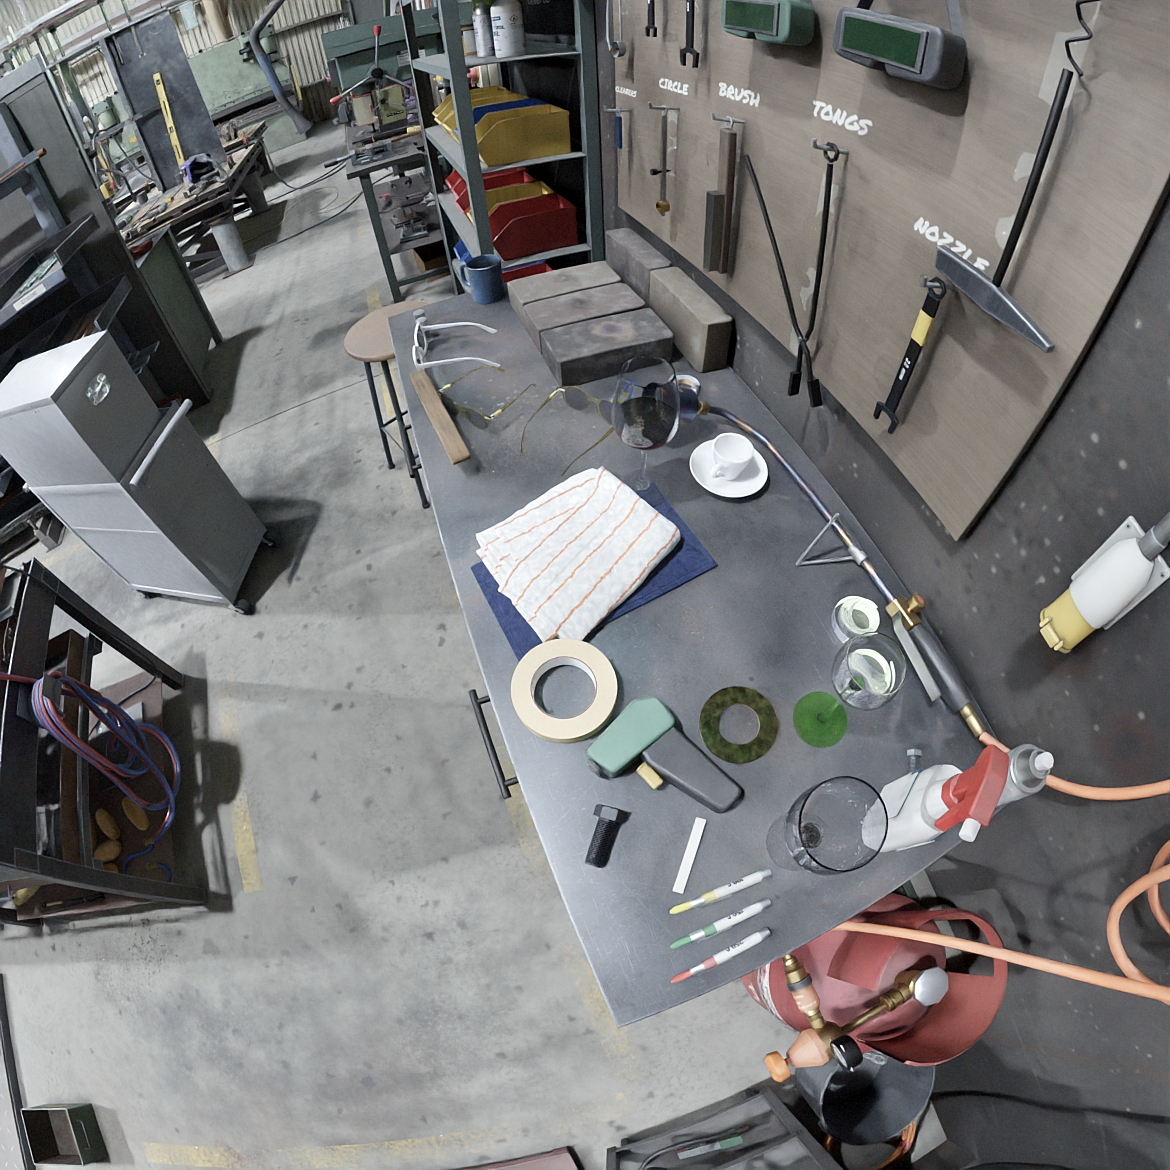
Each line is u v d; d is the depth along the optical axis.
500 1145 0.916
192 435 1.429
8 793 0.696
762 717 0.651
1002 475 0.482
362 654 1.698
